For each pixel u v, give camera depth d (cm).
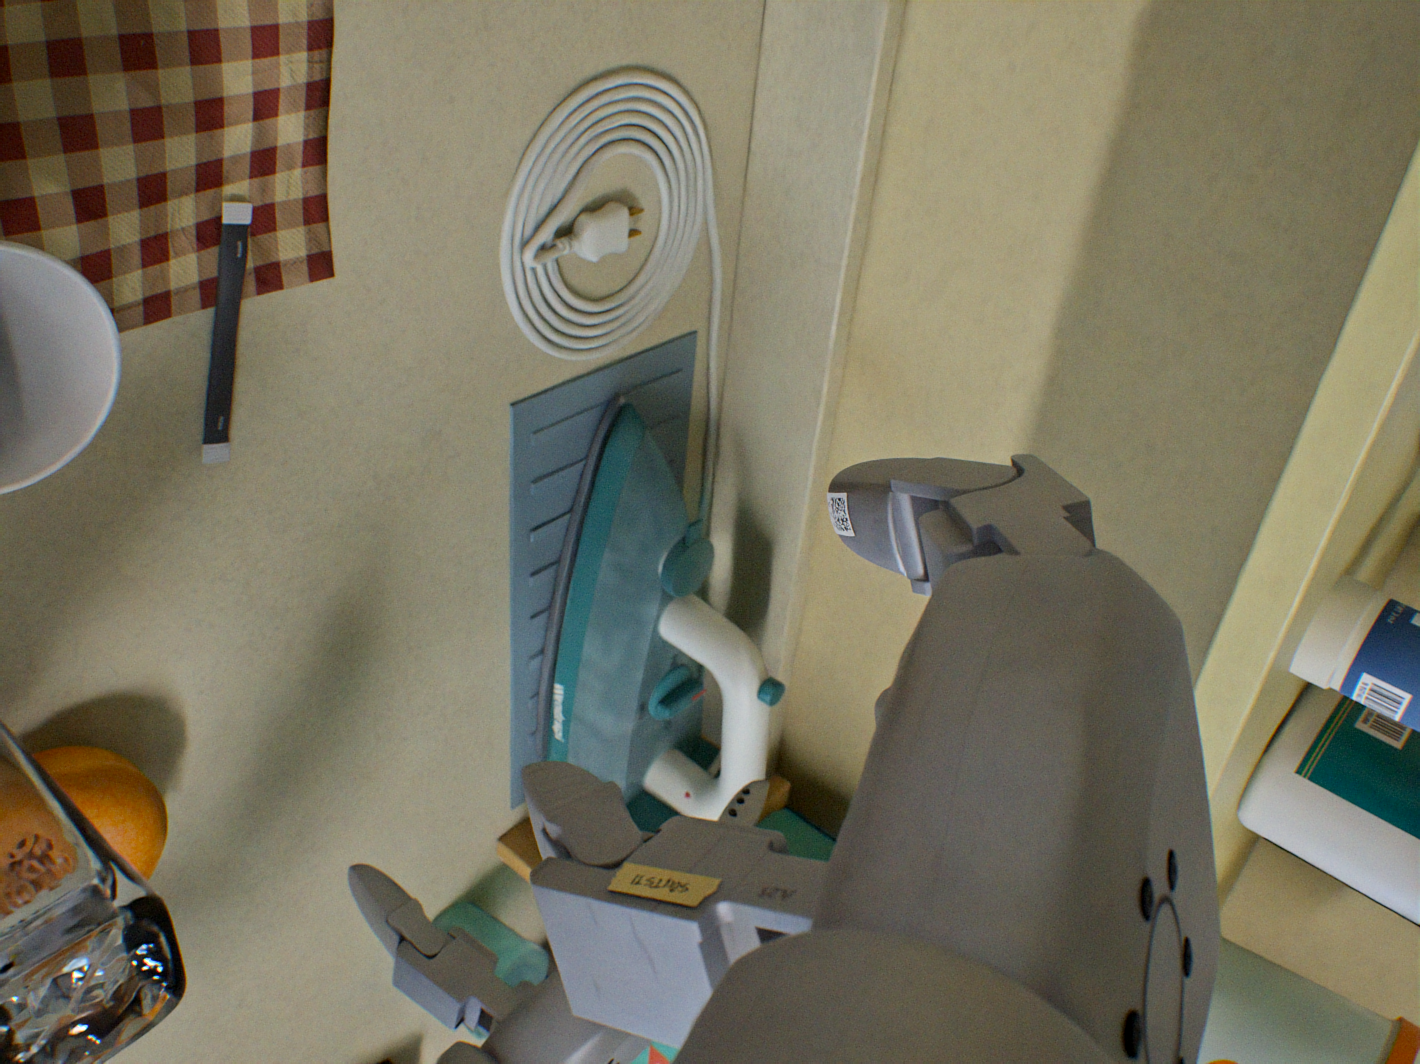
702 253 72.5
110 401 37.2
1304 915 68.8
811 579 84.7
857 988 12.8
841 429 77.8
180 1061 68.1
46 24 40.2
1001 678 16.4
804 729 91.2
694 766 81.0
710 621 72.6
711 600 89.2
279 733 62.9
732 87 68.1
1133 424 64.3
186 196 46.5
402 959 49.2
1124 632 17.1
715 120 68.2
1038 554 19.7
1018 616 17.5
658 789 80.5
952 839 14.9
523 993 49.5
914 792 15.6
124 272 45.9
